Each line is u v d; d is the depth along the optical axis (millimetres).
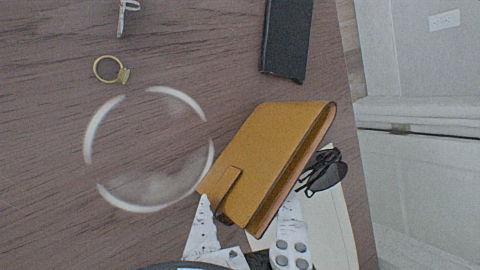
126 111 212
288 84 292
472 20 1050
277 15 266
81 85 195
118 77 197
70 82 192
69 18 188
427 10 1165
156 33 219
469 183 1066
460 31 1093
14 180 180
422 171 1214
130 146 216
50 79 186
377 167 1416
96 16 197
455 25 1096
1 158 176
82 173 200
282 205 183
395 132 1292
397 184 1347
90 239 206
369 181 1495
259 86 273
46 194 190
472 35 1066
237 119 263
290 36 276
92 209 205
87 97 198
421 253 438
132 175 218
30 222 187
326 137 329
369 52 1445
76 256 203
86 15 193
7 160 178
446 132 1114
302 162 192
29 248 187
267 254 140
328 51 319
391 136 1283
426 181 1215
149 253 230
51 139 189
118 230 216
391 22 1305
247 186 192
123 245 219
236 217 178
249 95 268
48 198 191
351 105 347
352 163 358
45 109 186
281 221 153
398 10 1264
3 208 179
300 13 280
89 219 205
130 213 220
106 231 212
